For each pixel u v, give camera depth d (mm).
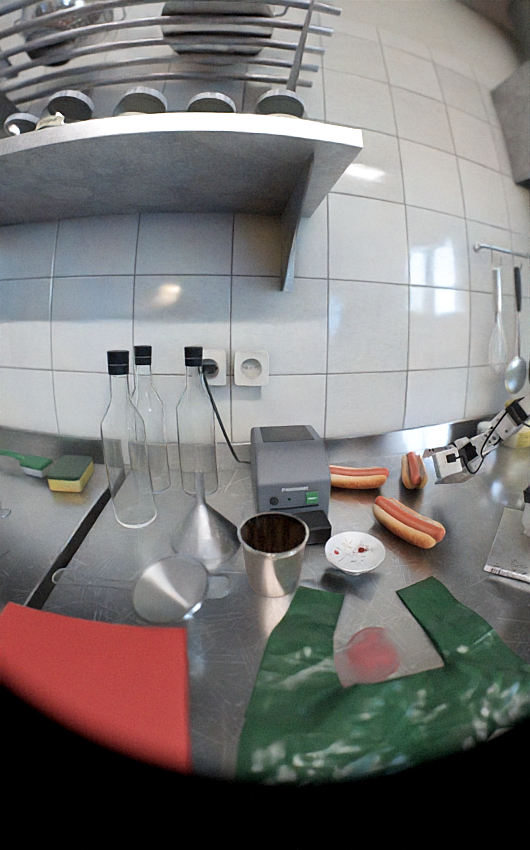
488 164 699
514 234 718
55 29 281
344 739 75
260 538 305
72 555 275
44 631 93
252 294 584
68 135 257
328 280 613
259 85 572
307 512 382
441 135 665
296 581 259
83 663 82
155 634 124
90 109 364
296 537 297
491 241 697
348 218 617
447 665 122
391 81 636
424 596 225
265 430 474
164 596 216
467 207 680
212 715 101
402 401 651
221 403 577
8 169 273
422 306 654
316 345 609
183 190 449
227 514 410
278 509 379
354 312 623
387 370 641
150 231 543
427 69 661
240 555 317
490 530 318
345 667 153
